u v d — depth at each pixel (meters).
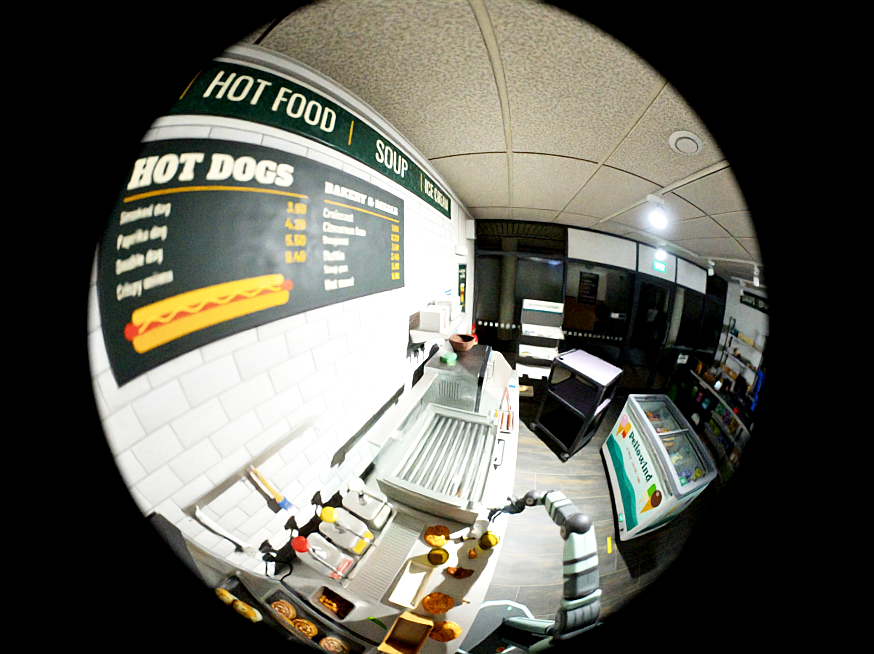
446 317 1.147
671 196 0.397
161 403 0.101
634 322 2.000
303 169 0.348
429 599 0.204
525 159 0.859
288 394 0.438
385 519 0.538
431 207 1.211
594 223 1.722
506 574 0.559
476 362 1.210
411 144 0.812
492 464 0.656
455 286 1.963
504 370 1.486
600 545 0.451
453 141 0.783
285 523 0.318
